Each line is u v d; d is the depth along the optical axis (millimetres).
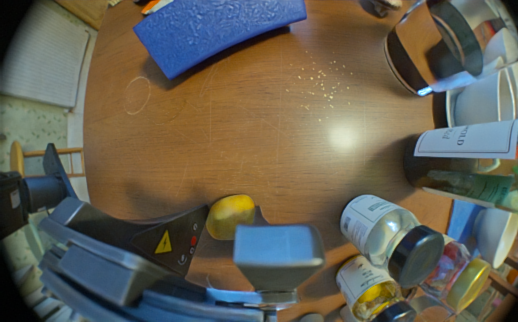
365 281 111
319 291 156
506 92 74
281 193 149
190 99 144
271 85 144
